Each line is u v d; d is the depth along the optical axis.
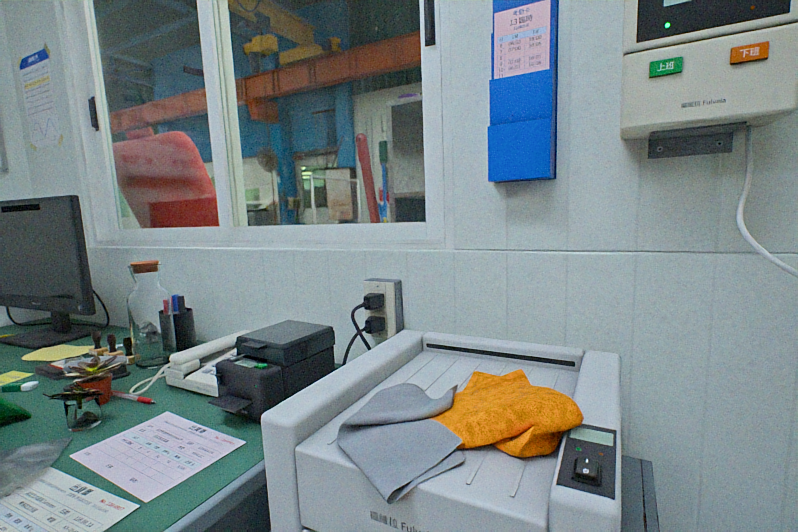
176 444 0.632
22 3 1.379
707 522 0.653
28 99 1.446
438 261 0.805
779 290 0.571
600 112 0.640
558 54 0.656
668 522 0.679
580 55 0.642
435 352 0.721
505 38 0.665
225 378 0.707
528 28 0.647
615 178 0.644
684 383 0.640
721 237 0.592
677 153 0.601
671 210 0.616
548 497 0.354
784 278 0.566
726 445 0.626
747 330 0.594
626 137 0.598
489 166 0.684
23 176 1.516
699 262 0.609
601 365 0.563
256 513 0.590
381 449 0.415
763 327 0.585
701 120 0.502
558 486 0.326
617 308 0.669
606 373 0.536
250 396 0.677
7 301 1.286
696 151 0.590
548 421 0.391
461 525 0.361
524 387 0.479
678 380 0.643
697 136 0.587
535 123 0.642
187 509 0.490
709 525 0.652
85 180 1.382
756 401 0.601
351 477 0.413
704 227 0.600
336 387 0.527
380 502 0.400
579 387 0.501
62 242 1.118
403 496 0.386
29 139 1.489
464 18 0.716
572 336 0.708
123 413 0.742
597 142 0.648
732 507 0.634
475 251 0.768
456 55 0.731
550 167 0.644
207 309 1.157
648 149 0.616
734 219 0.582
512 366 0.646
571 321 0.705
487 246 0.755
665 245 0.626
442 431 0.430
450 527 0.366
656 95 0.518
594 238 0.670
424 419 0.480
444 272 0.802
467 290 0.785
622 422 0.690
